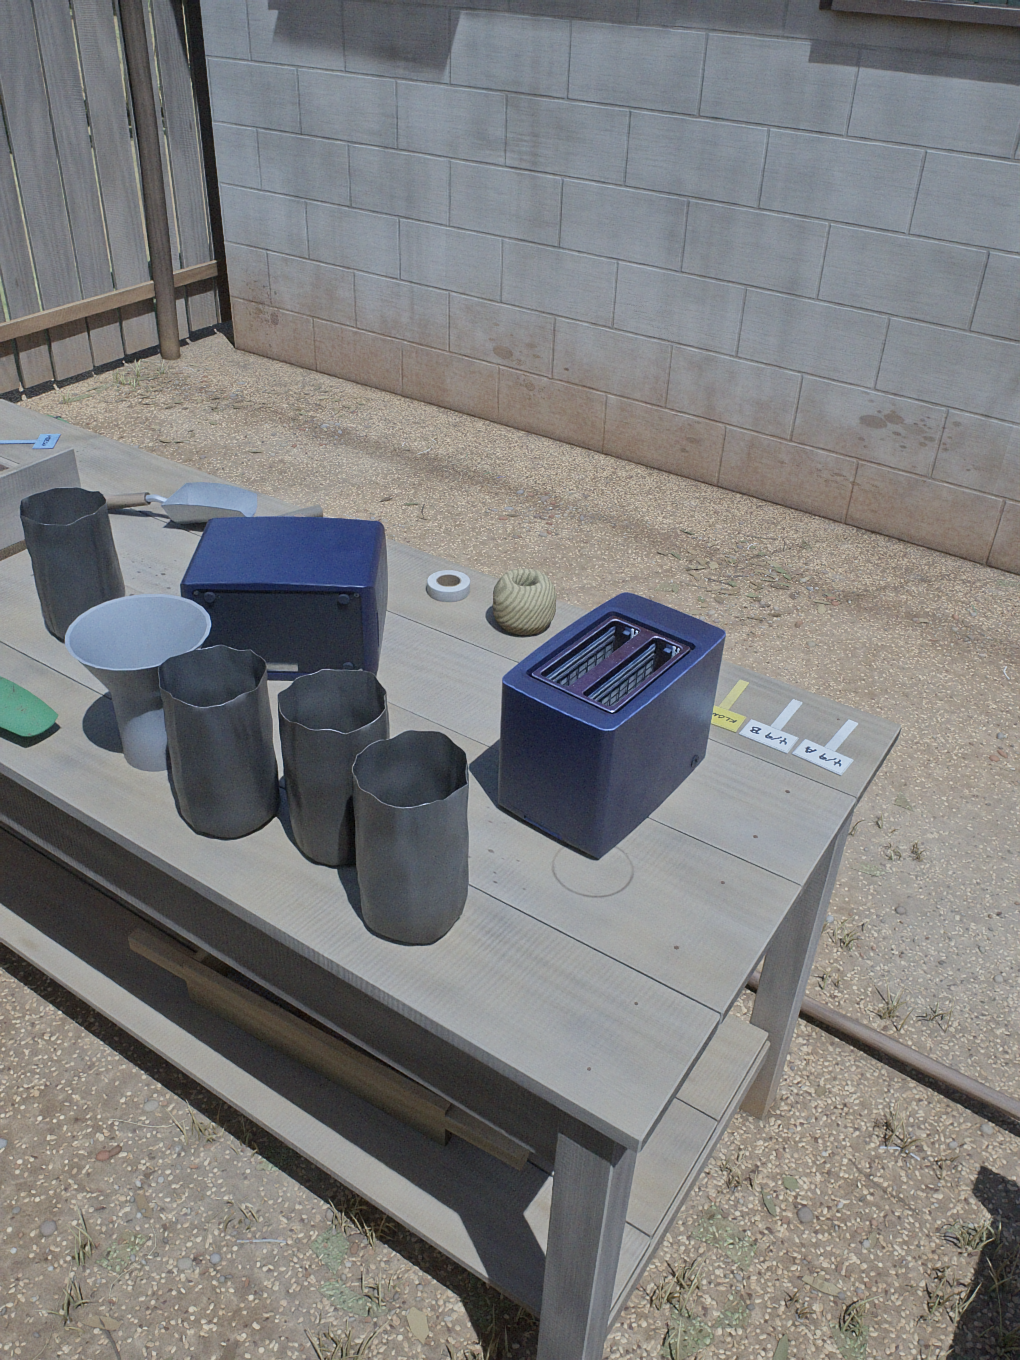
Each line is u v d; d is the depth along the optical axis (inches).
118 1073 74.51
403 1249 65.37
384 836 40.33
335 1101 63.65
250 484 149.00
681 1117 63.50
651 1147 61.89
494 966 43.07
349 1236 65.81
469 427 167.22
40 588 58.56
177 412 168.74
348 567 56.34
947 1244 66.48
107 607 51.16
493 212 152.10
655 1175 60.52
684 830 49.75
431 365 170.50
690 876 47.40
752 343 140.23
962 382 128.16
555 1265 45.77
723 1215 67.60
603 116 137.16
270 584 54.78
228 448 158.38
